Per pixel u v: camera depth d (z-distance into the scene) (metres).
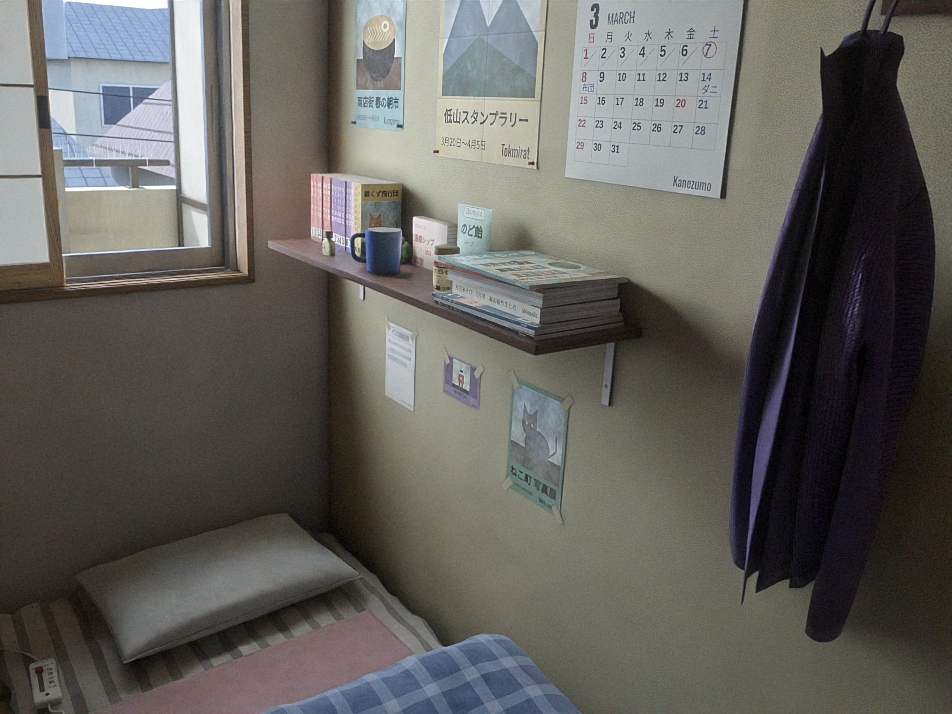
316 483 2.596
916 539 1.073
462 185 1.813
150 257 2.232
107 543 2.242
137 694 1.797
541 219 1.611
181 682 1.814
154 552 2.139
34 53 1.869
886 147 0.918
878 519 1.052
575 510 1.641
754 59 1.179
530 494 1.753
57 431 2.088
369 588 2.229
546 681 1.643
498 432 1.823
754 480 1.117
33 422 2.048
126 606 1.937
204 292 2.223
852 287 0.931
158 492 2.292
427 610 2.198
